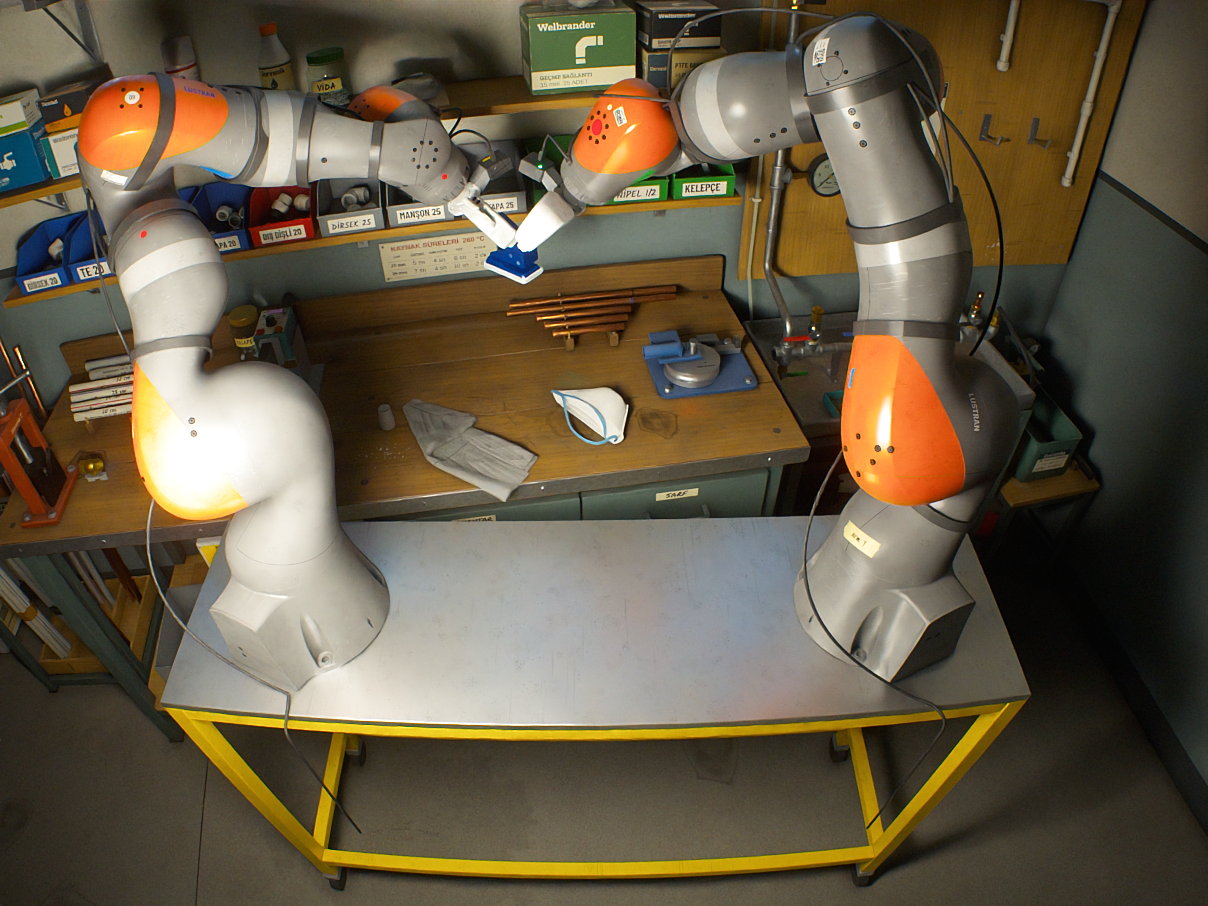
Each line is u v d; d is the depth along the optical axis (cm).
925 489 80.6
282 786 181.8
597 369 163.0
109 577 223.6
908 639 95.4
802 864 147.3
